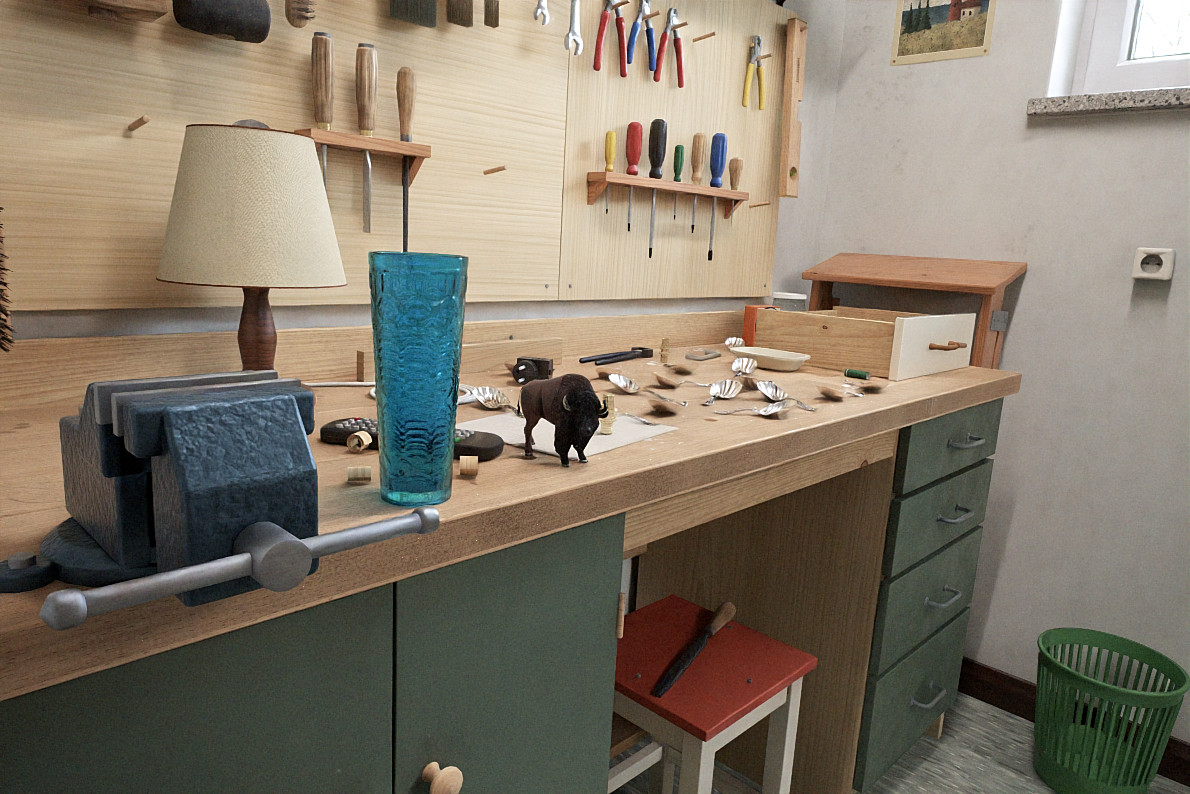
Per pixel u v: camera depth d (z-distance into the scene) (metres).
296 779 0.597
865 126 2.072
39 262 0.902
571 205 1.472
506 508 0.676
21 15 0.853
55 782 0.477
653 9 1.535
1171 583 1.705
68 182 0.909
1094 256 1.743
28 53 0.862
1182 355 1.651
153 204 0.975
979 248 1.907
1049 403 1.835
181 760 0.530
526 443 0.819
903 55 1.985
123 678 0.495
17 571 0.473
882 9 2.011
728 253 1.852
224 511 0.406
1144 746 1.563
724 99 1.741
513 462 0.798
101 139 0.924
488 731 0.735
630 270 1.619
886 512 1.383
